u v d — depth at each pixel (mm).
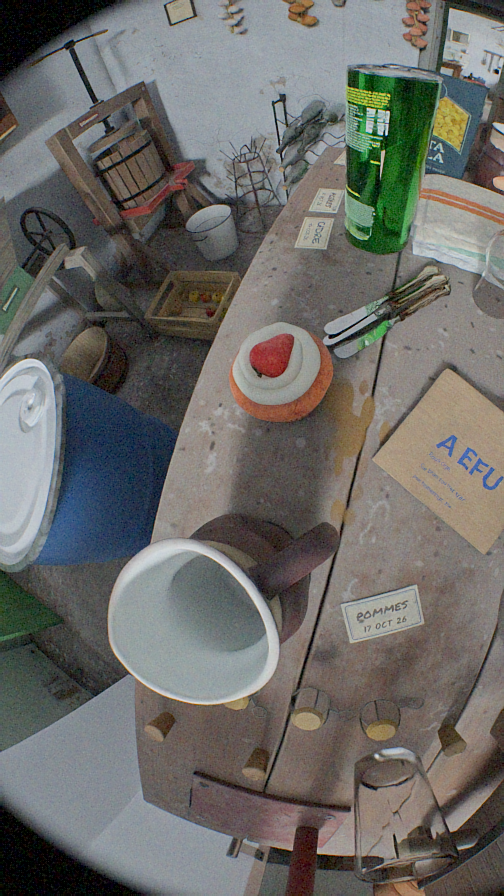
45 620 838
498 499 214
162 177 879
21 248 625
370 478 232
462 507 218
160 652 98
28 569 1014
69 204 752
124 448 541
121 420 563
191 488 235
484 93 137
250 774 142
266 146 1020
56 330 1037
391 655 200
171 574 124
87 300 1178
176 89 578
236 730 183
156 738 150
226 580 209
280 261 284
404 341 257
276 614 103
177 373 1199
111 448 498
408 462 229
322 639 205
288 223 300
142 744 170
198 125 849
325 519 227
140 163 721
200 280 1199
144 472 604
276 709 190
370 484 231
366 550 220
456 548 217
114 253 1224
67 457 383
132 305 1015
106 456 480
